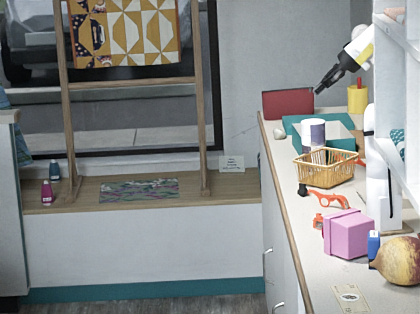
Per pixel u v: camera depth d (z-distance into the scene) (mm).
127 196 4492
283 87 4713
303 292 2289
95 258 4455
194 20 4368
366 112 2552
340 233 2438
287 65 4684
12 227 4303
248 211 4386
